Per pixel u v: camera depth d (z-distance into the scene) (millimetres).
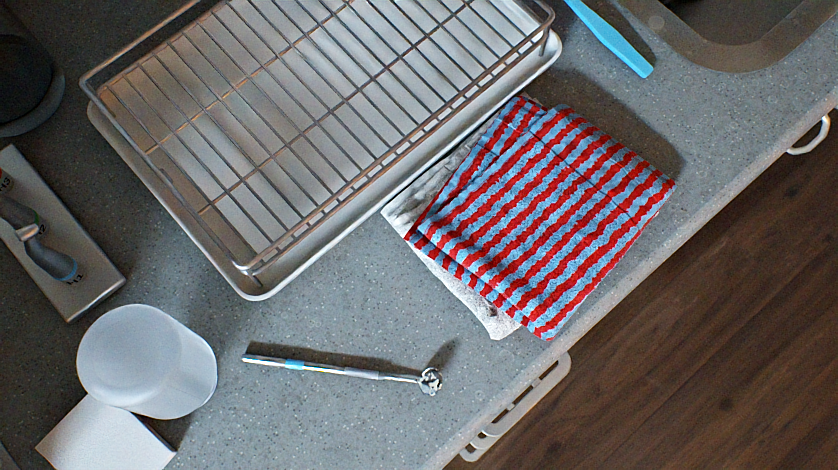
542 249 644
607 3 758
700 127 714
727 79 729
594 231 645
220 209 692
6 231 680
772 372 1533
